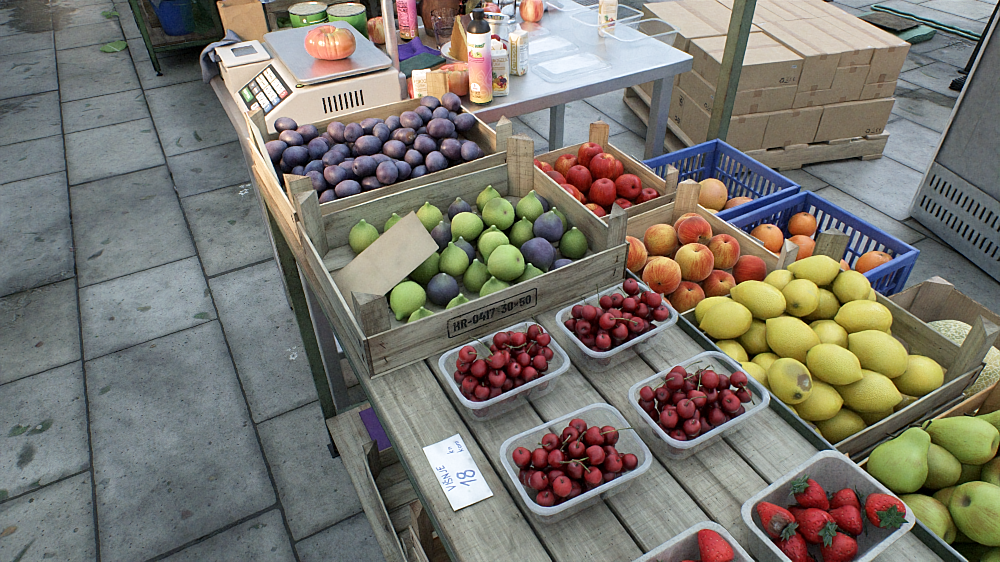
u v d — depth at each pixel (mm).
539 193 1130
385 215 1068
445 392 836
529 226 1019
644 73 1714
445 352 876
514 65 1668
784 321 945
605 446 692
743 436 763
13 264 2505
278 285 2380
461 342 885
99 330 2213
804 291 991
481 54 1471
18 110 3569
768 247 1553
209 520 1662
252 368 2064
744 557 591
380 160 1116
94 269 2472
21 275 2452
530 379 773
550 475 665
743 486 712
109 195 2880
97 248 2576
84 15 4814
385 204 1056
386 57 1473
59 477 1770
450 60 1662
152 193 2888
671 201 1453
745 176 1809
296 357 2098
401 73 1530
